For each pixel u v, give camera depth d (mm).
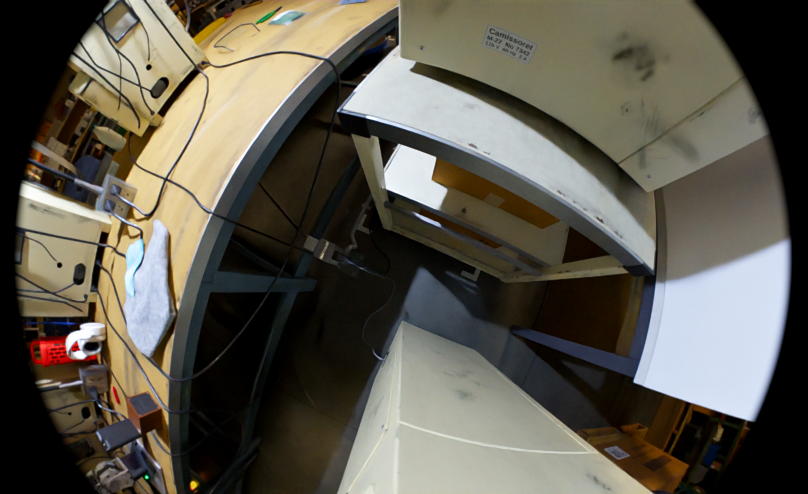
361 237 1051
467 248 879
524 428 255
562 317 977
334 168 1111
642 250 228
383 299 1007
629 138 175
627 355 924
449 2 140
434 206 571
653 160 169
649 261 225
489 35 166
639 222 235
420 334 804
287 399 923
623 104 142
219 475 461
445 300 1005
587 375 921
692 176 194
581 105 188
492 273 871
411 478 118
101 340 207
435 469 135
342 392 936
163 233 258
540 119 260
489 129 254
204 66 365
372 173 442
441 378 399
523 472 141
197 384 911
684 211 224
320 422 906
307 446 876
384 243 1046
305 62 335
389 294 1010
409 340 632
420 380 350
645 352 262
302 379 944
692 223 200
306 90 347
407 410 232
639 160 189
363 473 195
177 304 257
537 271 579
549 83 189
